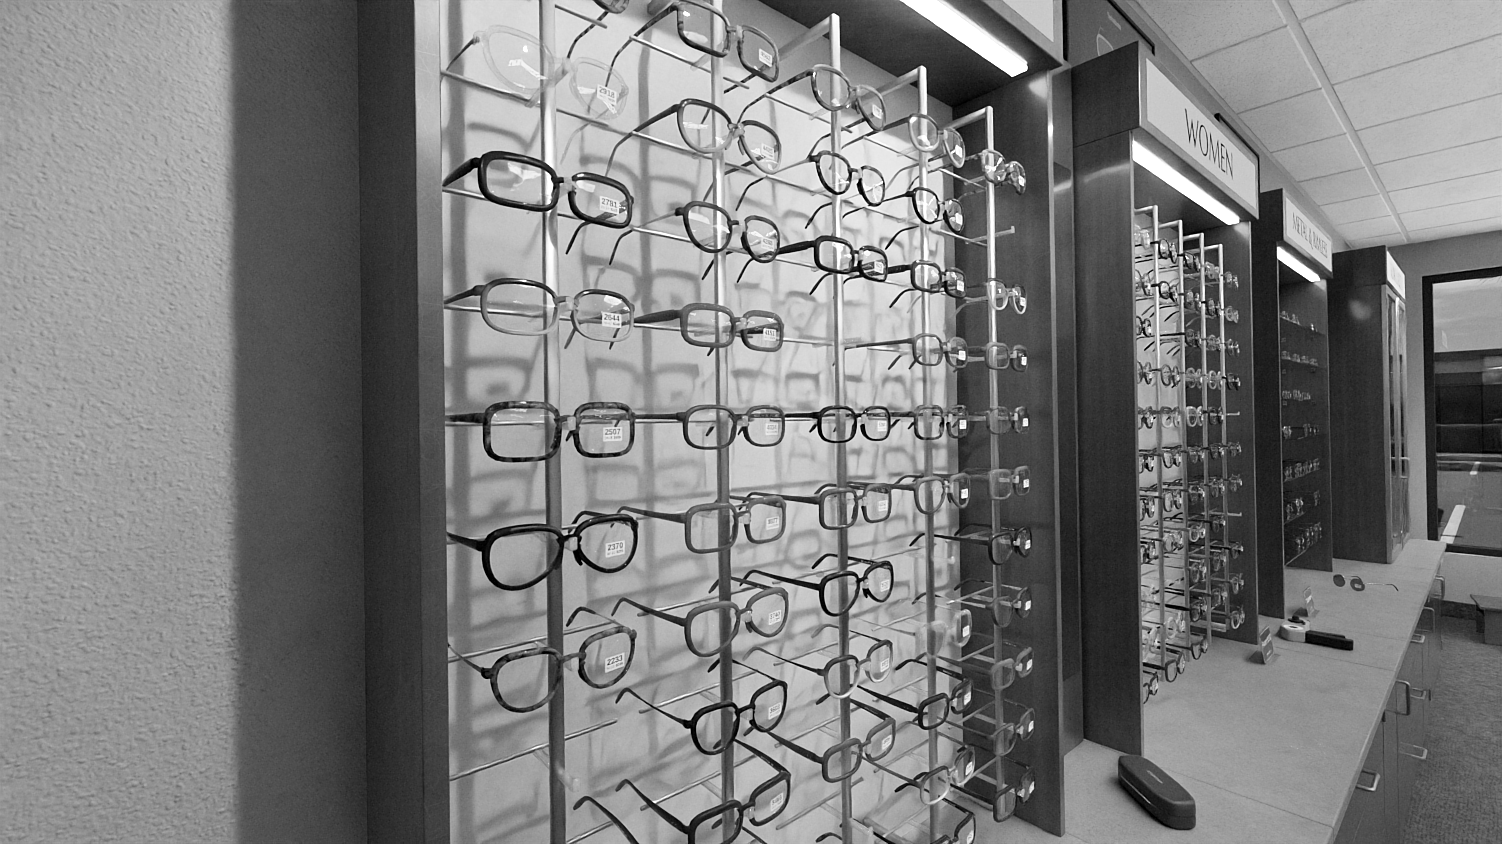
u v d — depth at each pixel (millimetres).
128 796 504
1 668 462
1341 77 2349
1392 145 2958
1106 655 1375
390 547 515
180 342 527
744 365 879
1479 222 4195
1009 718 1149
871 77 1067
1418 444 4694
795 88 950
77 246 490
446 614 458
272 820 562
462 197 641
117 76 505
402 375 480
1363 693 1619
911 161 1137
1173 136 1451
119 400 504
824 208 988
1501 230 4388
